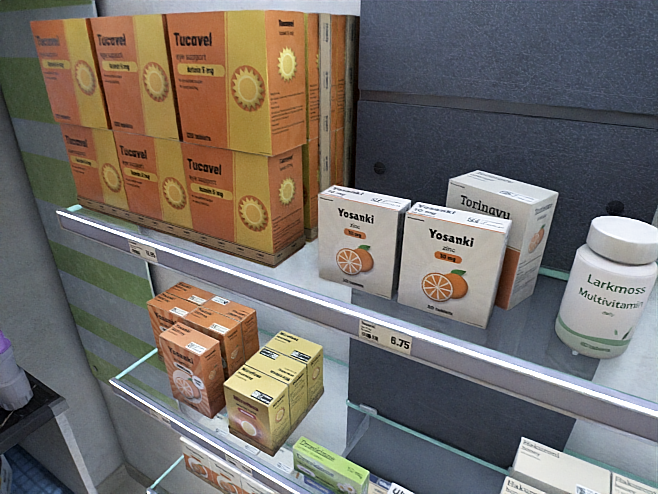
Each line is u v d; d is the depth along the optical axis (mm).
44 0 766
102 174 528
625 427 285
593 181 386
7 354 755
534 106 392
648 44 327
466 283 340
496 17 374
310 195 463
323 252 406
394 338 358
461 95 415
